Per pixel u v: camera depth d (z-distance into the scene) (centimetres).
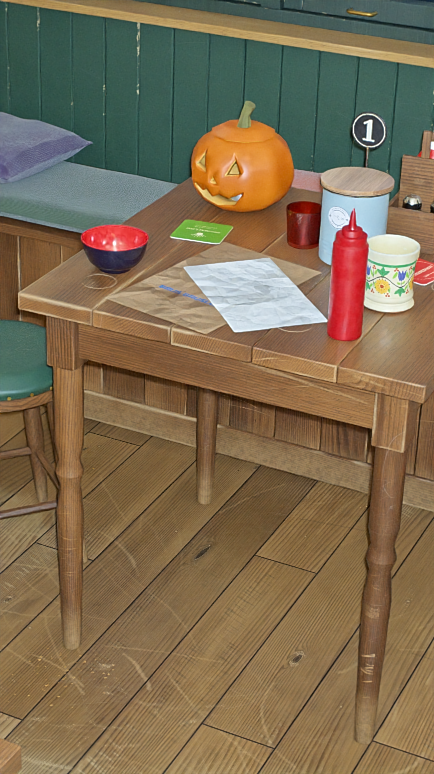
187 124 369.8
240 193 277.3
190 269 259.2
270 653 284.8
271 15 357.6
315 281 257.1
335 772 256.3
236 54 356.3
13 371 285.7
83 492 333.9
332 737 264.2
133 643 286.2
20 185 356.7
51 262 350.7
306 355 231.7
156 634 288.9
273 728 265.8
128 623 291.8
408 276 244.5
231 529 322.4
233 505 331.0
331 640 288.9
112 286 252.6
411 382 224.7
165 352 247.4
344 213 257.3
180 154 374.1
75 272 257.4
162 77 367.5
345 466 336.2
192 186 296.8
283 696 273.7
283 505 331.6
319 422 335.6
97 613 294.3
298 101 354.2
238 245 270.4
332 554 315.1
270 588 303.5
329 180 258.9
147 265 261.0
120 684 275.3
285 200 291.5
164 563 310.3
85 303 246.2
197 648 285.5
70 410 259.7
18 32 380.6
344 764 258.2
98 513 326.4
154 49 365.4
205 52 359.8
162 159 376.8
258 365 240.7
